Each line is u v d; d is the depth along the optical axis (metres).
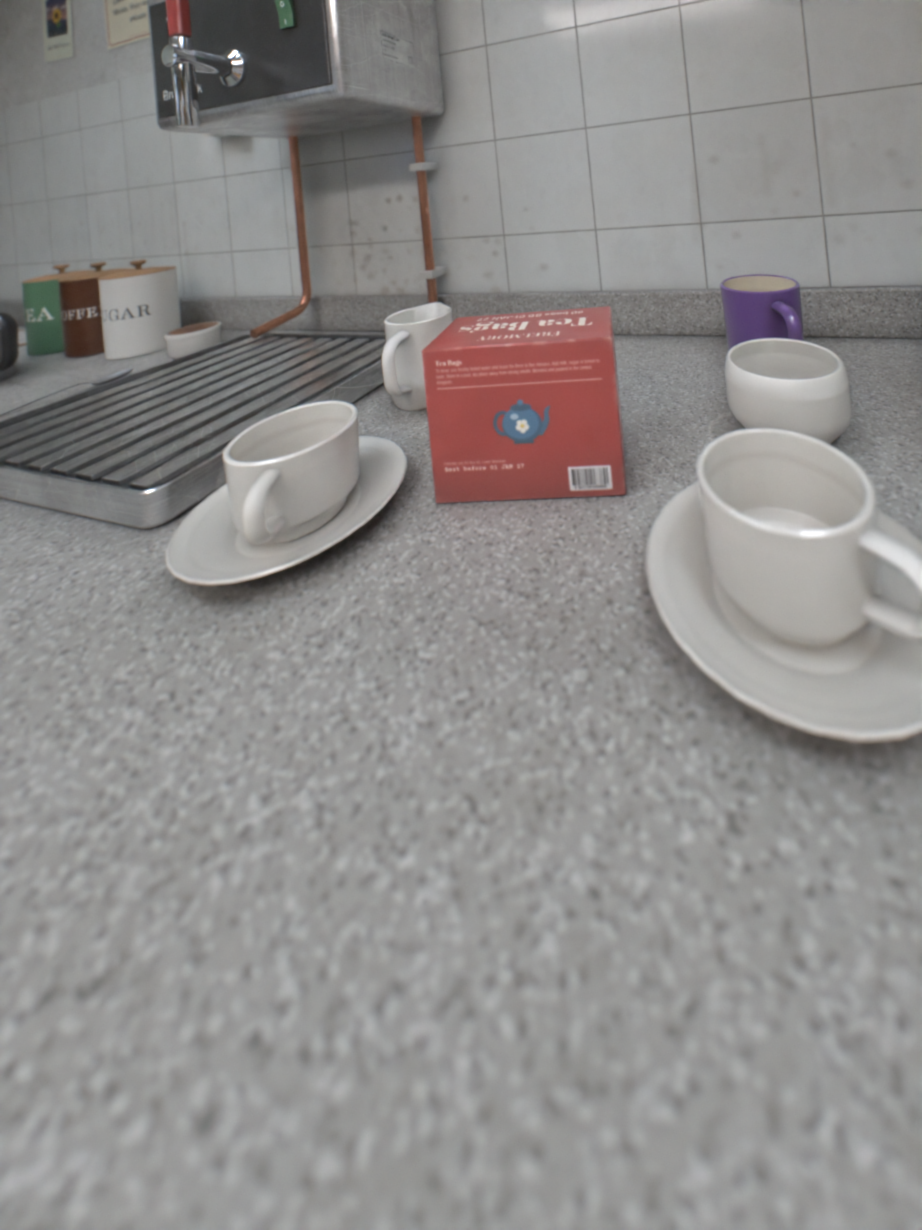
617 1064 0.115
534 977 0.129
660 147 0.633
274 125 0.677
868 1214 0.096
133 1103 0.116
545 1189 0.102
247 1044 0.123
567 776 0.172
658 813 0.160
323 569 0.281
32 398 0.618
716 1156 0.103
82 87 1.032
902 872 0.141
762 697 0.177
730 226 0.607
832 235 0.570
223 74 0.564
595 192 0.664
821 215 0.573
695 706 0.190
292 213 0.844
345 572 0.277
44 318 0.830
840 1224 0.096
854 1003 0.120
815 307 0.565
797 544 0.194
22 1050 0.125
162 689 0.218
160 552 0.308
